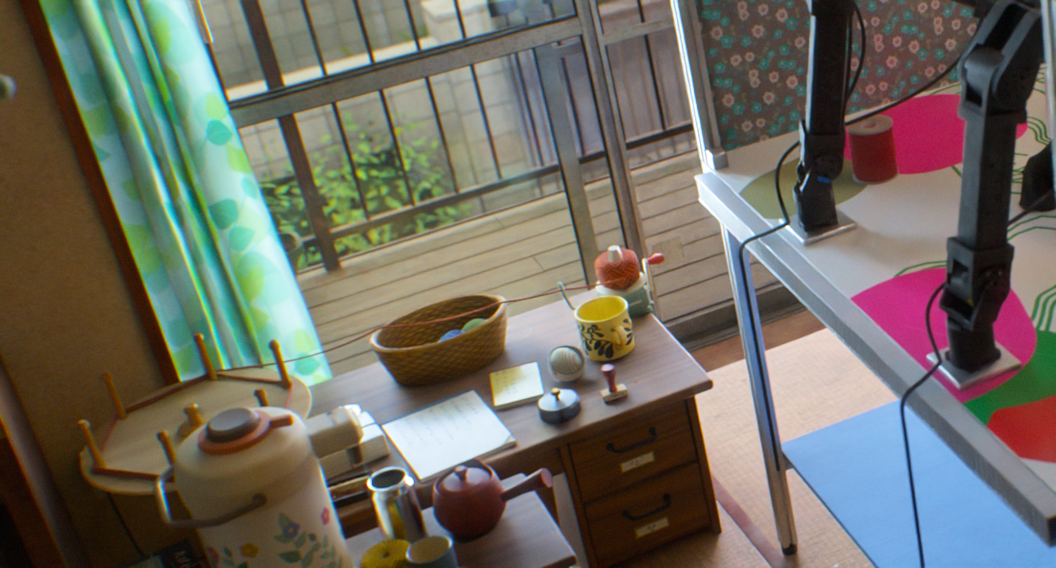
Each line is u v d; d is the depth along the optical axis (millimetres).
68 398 3180
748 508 3366
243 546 2313
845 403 3668
